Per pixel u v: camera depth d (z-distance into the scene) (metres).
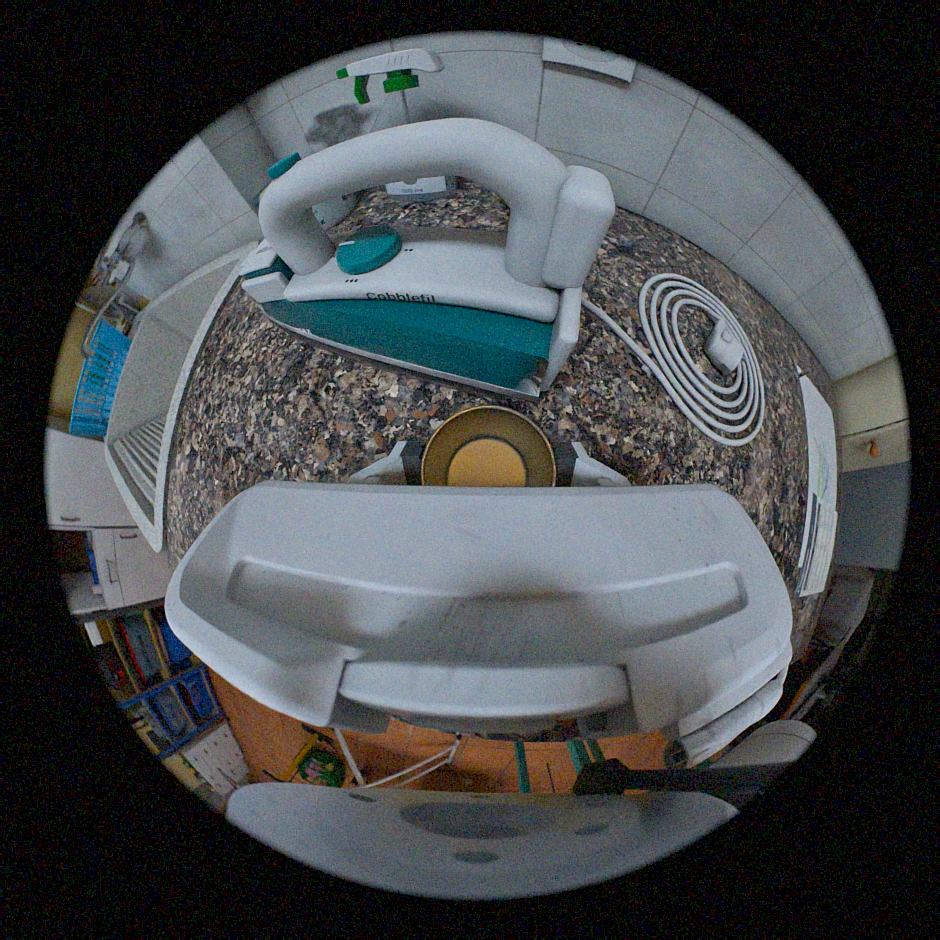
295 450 0.172
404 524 0.069
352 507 0.074
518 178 0.054
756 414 0.168
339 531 0.066
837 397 0.167
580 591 0.052
